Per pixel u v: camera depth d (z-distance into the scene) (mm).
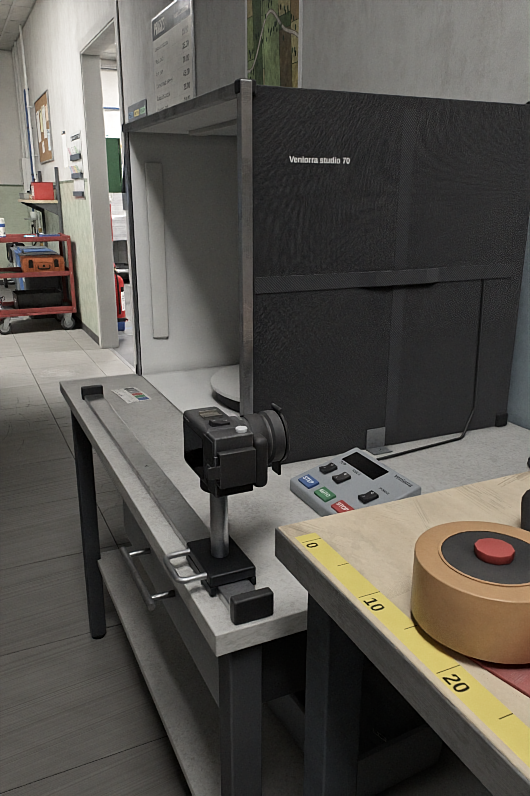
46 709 1598
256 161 982
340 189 1052
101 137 4891
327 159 1029
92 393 1507
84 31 4520
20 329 6068
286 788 1097
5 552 2294
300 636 810
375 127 1049
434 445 1228
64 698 1632
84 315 5917
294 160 1006
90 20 4322
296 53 1977
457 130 1115
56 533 2422
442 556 479
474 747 403
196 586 791
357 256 1098
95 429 1318
